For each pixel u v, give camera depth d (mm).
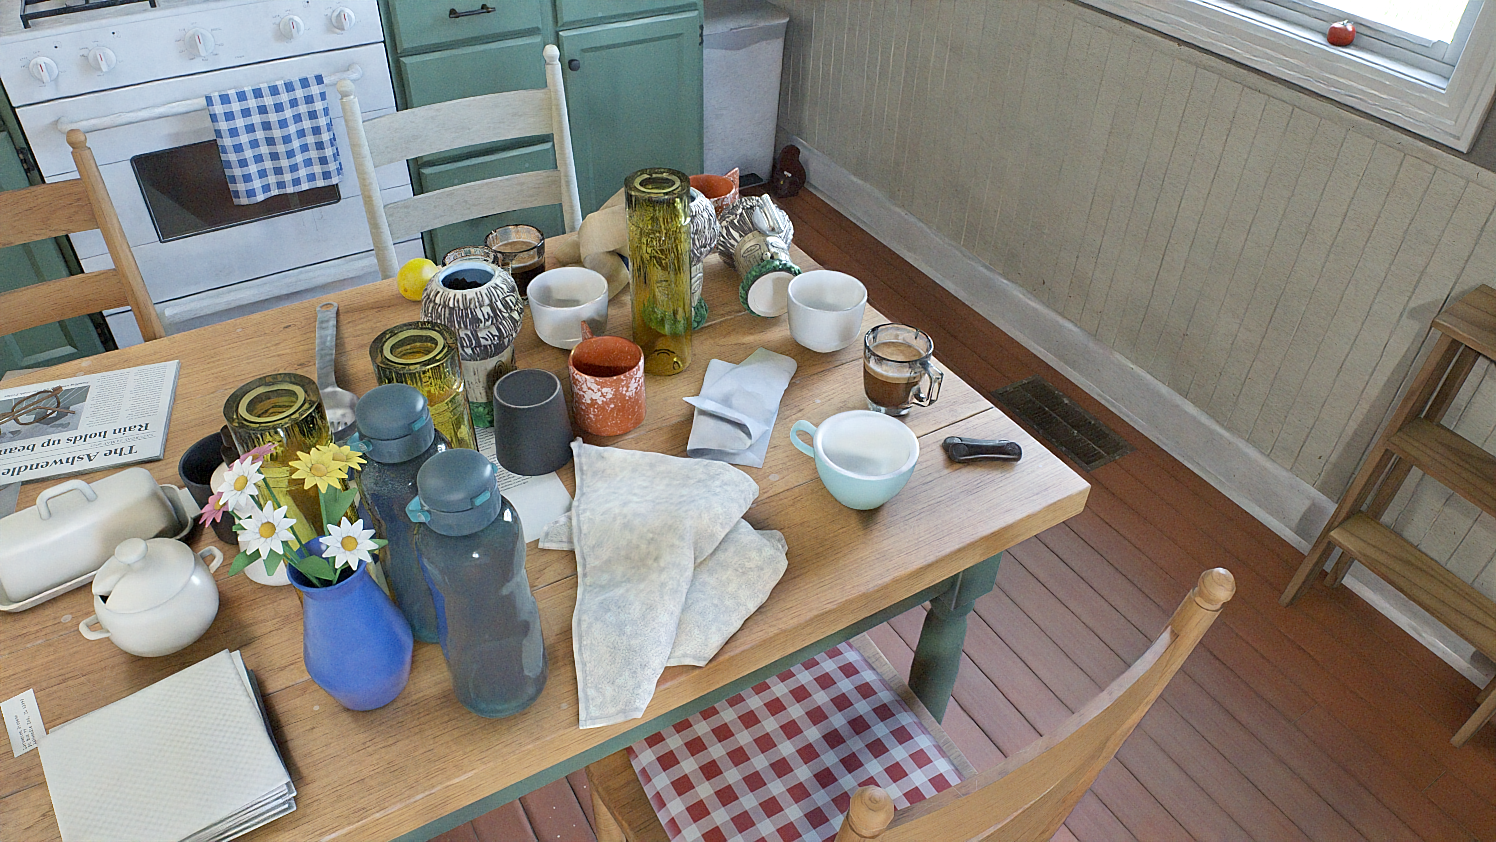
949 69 2563
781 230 1286
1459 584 1662
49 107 1899
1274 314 1955
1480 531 1712
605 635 866
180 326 2295
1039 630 1866
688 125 2738
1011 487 1062
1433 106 1556
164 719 775
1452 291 1634
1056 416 2378
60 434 1082
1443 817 1565
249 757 752
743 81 3037
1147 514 2121
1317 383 1917
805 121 3238
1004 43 2366
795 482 1060
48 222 1317
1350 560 1894
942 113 2642
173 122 2038
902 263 2935
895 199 2946
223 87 2052
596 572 946
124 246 1369
